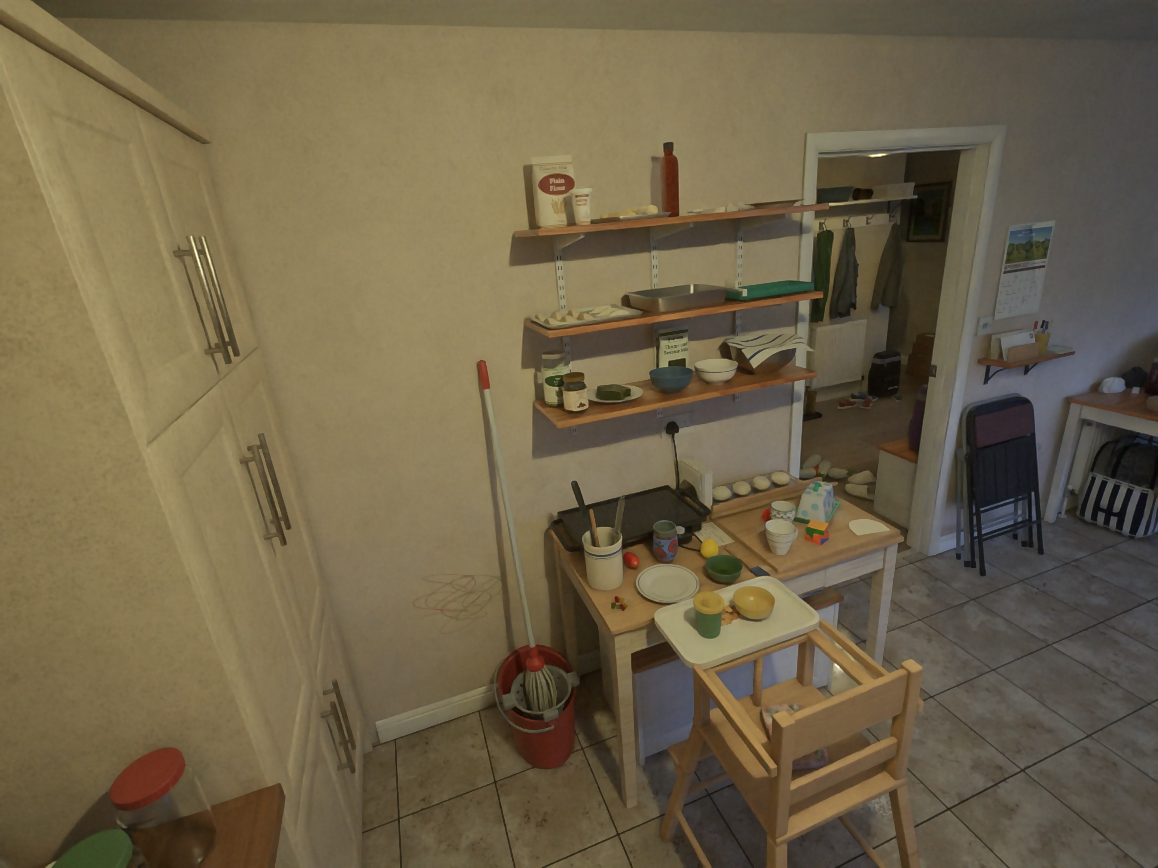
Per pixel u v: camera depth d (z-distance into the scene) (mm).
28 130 657
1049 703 2046
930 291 5895
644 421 2113
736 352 1970
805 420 4925
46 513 760
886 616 1969
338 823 1437
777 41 1849
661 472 2210
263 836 911
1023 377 2785
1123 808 1684
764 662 2017
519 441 1964
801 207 1734
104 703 861
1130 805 1690
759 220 1878
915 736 1966
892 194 4734
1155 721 1943
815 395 4961
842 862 1610
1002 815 1694
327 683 1621
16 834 875
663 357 1968
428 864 1700
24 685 815
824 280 4858
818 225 4796
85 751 873
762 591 1553
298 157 1498
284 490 1568
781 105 1921
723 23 1702
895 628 2468
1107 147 2507
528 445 1980
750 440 2315
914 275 6035
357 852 1551
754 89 1871
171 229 1066
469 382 1840
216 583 943
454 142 1614
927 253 5846
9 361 698
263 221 1515
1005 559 2861
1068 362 2871
